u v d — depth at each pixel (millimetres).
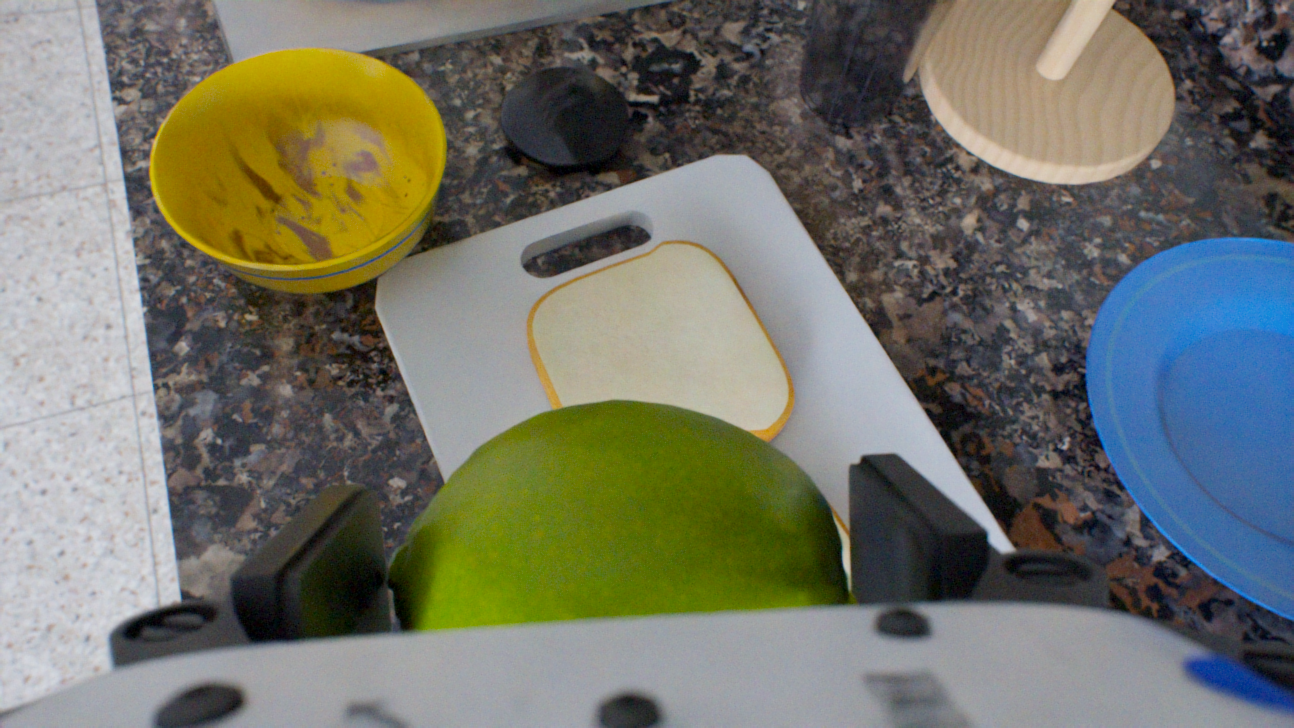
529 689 65
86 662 1209
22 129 1578
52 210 1512
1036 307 470
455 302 435
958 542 110
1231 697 63
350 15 524
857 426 420
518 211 475
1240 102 543
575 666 69
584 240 470
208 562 385
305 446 410
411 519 398
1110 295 452
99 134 1587
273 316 438
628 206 467
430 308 432
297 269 386
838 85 489
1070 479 428
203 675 74
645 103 514
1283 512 423
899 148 512
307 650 79
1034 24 544
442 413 409
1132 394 431
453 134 495
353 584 132
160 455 1339
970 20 543
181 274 445
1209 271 465
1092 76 527
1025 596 98
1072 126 510
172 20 516
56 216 1507
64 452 1332
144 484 1319
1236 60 551
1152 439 421
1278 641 401
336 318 440
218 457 405
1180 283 461
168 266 446
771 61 535
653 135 504
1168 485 411
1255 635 402
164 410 413
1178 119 535
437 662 72
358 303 444
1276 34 527
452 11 531
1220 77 552
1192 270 464
